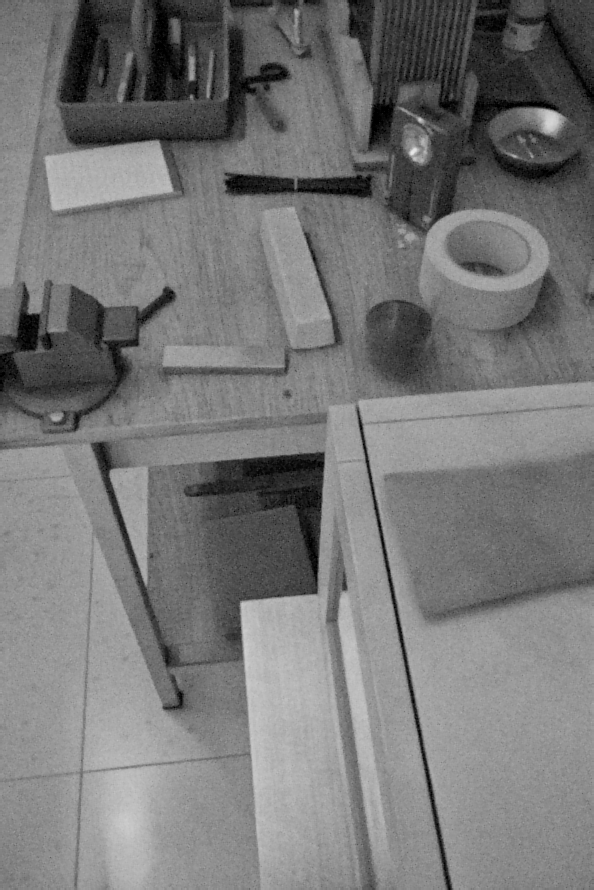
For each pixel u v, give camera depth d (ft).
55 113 3.219
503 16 3.498
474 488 1.521
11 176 7.524
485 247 2.655
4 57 8.778
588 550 1.441
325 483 1.900
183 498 4.661
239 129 3.161
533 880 1.181
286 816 2.140
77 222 2.821
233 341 2.488
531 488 1.520
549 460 1.566
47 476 5.534
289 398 2.355
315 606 2.497
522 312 2.513
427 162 2.596
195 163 3.028
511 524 1.470
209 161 3.036
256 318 2.547
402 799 1.249
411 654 1.384
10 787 4.340
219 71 3.395
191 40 3.465
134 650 4.800
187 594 4.303
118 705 4.605
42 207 2.868
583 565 1.436
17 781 4.358
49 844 4.176
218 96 3.282
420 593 1.420
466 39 2.750
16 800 4.301
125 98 3.210
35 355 2.210
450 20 2.728
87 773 4.385
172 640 4.149
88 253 2.725
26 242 2.756
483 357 2.455
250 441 2.787
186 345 2.477
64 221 2.823
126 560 3.169
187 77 3.365
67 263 2.695
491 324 2.504
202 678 4.701
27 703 4.609
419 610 1.432
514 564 1.428
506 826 1.224
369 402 1.714
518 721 1.318
